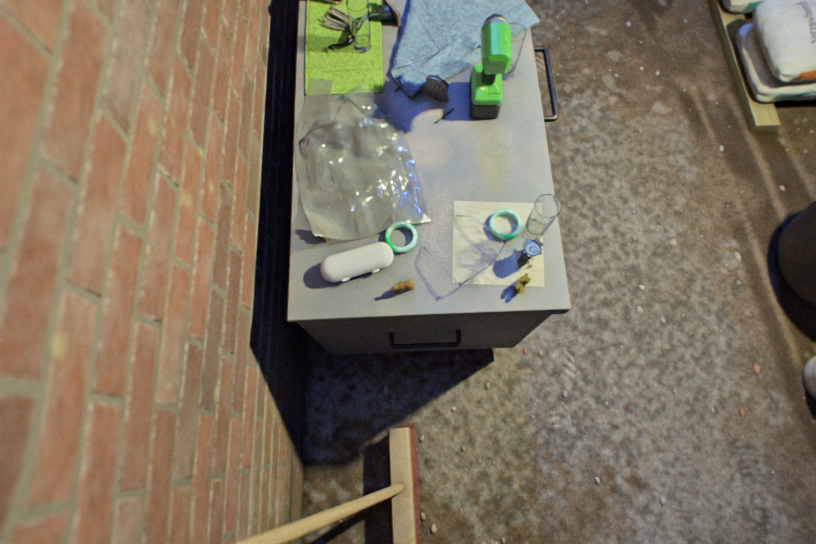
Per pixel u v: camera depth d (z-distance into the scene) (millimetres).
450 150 1178
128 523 609
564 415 1616
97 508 547
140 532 636
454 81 1240
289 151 1566
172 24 784
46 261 490
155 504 674
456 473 1564
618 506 1528
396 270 1083
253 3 1236
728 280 1756
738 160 1910
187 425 786
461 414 1619
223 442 933
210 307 899
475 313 1058
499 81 1154
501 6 1310
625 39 2100
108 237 596
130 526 613
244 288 1079
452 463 1573
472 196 1139
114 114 617
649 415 1613
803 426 1594
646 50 2081
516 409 1623
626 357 1673
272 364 1270
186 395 788
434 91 1194
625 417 1612
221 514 906
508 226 1113
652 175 1891
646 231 1818
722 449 1575
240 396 1036
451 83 1238
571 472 1561
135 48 669
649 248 1797
